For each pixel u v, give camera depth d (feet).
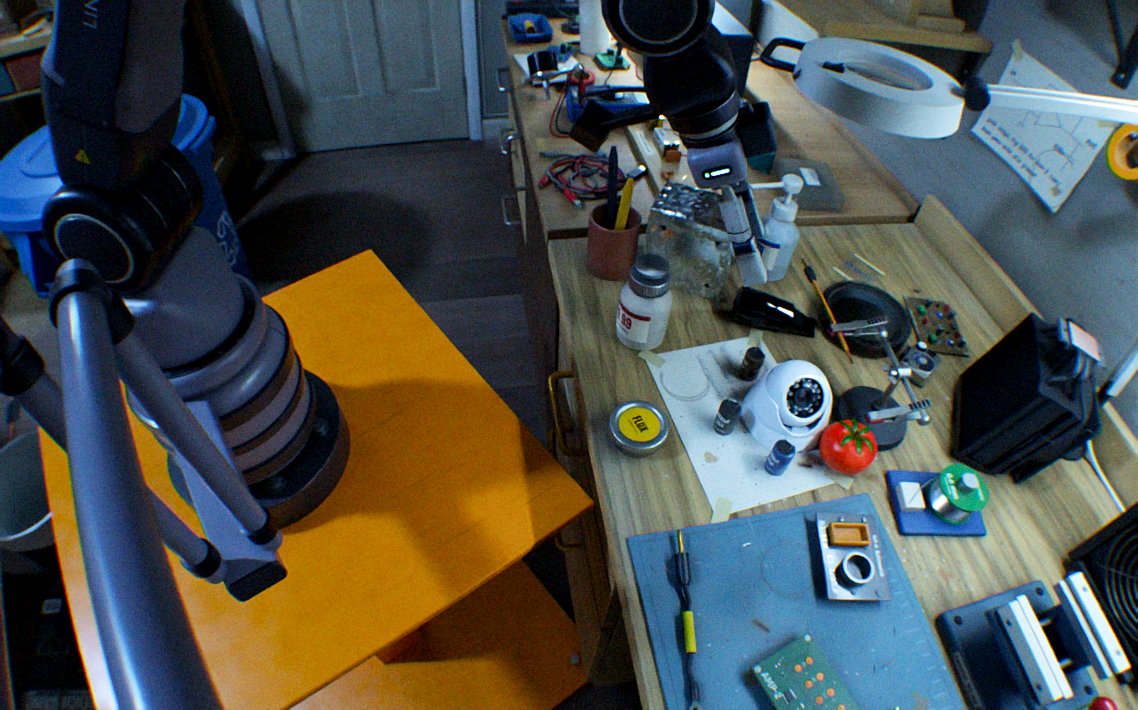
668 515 1.769
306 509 1.947
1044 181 2.099
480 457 2.163
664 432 1.879
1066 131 1.949
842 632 1.509
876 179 3.172
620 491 1.823
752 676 1.435
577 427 2.694
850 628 1.516
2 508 3.362
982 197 2.481
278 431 1.770
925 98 1.393
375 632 1.714
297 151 8.153
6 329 0.628
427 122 8.203
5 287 6.203
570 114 3.378
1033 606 1.491
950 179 2.676
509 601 4.055
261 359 1.642
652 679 1.441
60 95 0.940
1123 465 1.764
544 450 2.193
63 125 0.991
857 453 1.768
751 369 2.079
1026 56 2.070
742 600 1.579
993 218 2.431
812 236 2.755
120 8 0.849
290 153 8.105
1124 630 1.382
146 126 1.058
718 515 1.767
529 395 5.363
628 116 1.215
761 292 2.262
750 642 1.498
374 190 7.551
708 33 0.996
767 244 2.379
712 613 1.554
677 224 2.237
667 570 1.640
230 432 1.621
